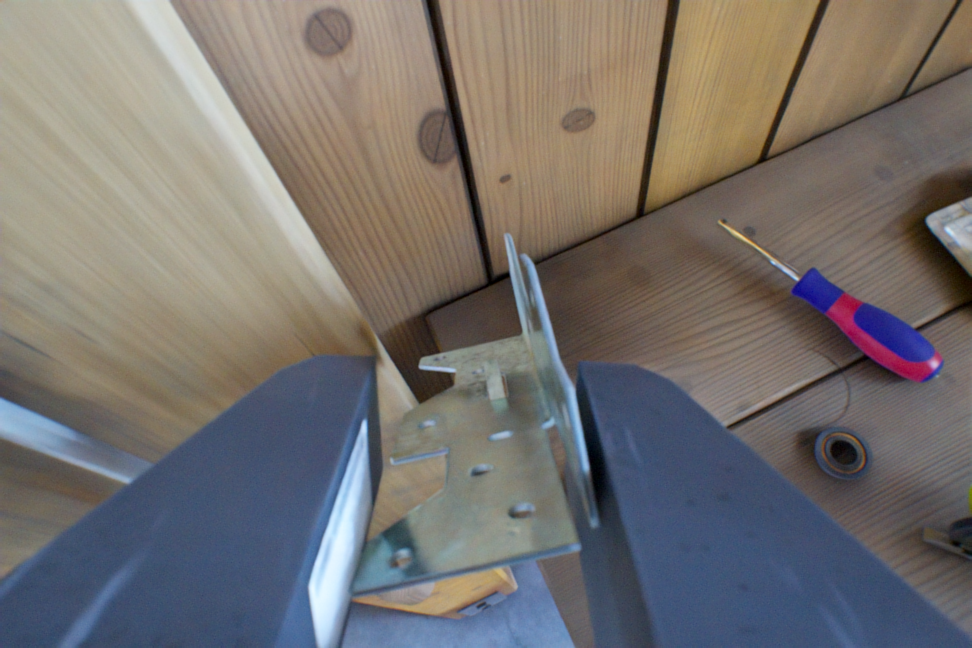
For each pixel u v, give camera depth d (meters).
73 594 0.054
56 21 0.077
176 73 0.090
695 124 0.422
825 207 0.459
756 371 0.401
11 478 0.152
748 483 0.072
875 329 0.375
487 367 0.143
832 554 0.062
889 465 0.360
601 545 0.076
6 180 0.091
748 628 0.054
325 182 0.321
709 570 0.060
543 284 0.456
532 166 0.384
